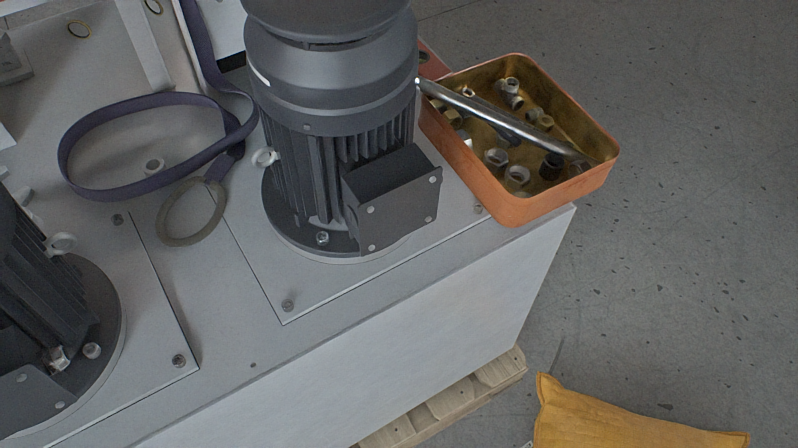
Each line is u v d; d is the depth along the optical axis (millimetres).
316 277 883
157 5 1214
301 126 692
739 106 2077
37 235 689
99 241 906
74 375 762
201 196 967
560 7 2338
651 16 2323
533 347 1588
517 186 968
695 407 1513
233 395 802
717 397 1528
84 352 766
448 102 978
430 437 1458
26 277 656
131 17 958
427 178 740
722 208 1844
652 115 2044
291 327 850
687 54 2212
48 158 1000
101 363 773
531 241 979
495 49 2201
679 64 2182
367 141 722
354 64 636
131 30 974
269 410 911
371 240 780
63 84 1091
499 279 1033
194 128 1043
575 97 2081
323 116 672
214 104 1050
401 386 1194
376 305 872
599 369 1560
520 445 1453
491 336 1278
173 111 1062
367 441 1333
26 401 637
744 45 2246
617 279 1703
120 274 877
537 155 1025
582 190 971
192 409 786
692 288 1694
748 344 1608
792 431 1487
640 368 1564
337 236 882
